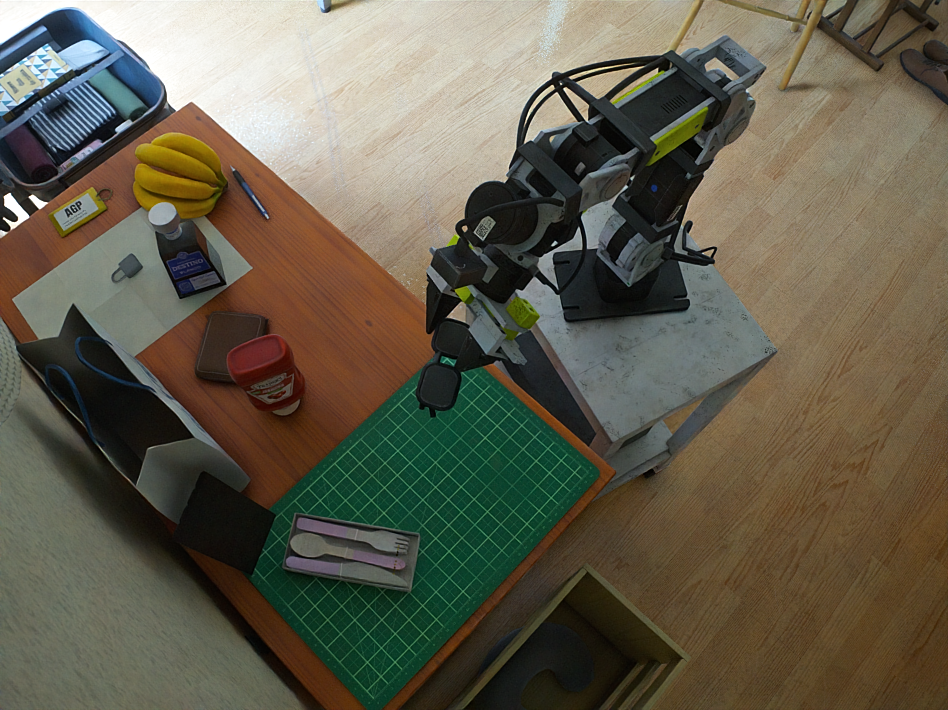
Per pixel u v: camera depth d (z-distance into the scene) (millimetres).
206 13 2517
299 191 2175
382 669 898
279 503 989
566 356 1130
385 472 1010
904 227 2152
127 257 1140
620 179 738
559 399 1553
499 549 966
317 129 2280
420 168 2216
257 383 927
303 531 963
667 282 1178
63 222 1184
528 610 1669
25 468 663
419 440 1031
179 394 1058
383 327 1110
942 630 1642
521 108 2326
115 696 431
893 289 2055
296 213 1199
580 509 993
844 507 1777
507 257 780
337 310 1121
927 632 1641
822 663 1615
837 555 1725
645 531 1751
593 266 1185
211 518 851
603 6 2546
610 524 1758
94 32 1658
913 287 2059
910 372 1940
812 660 1618
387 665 901
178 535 801
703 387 1110
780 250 2106
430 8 2528
